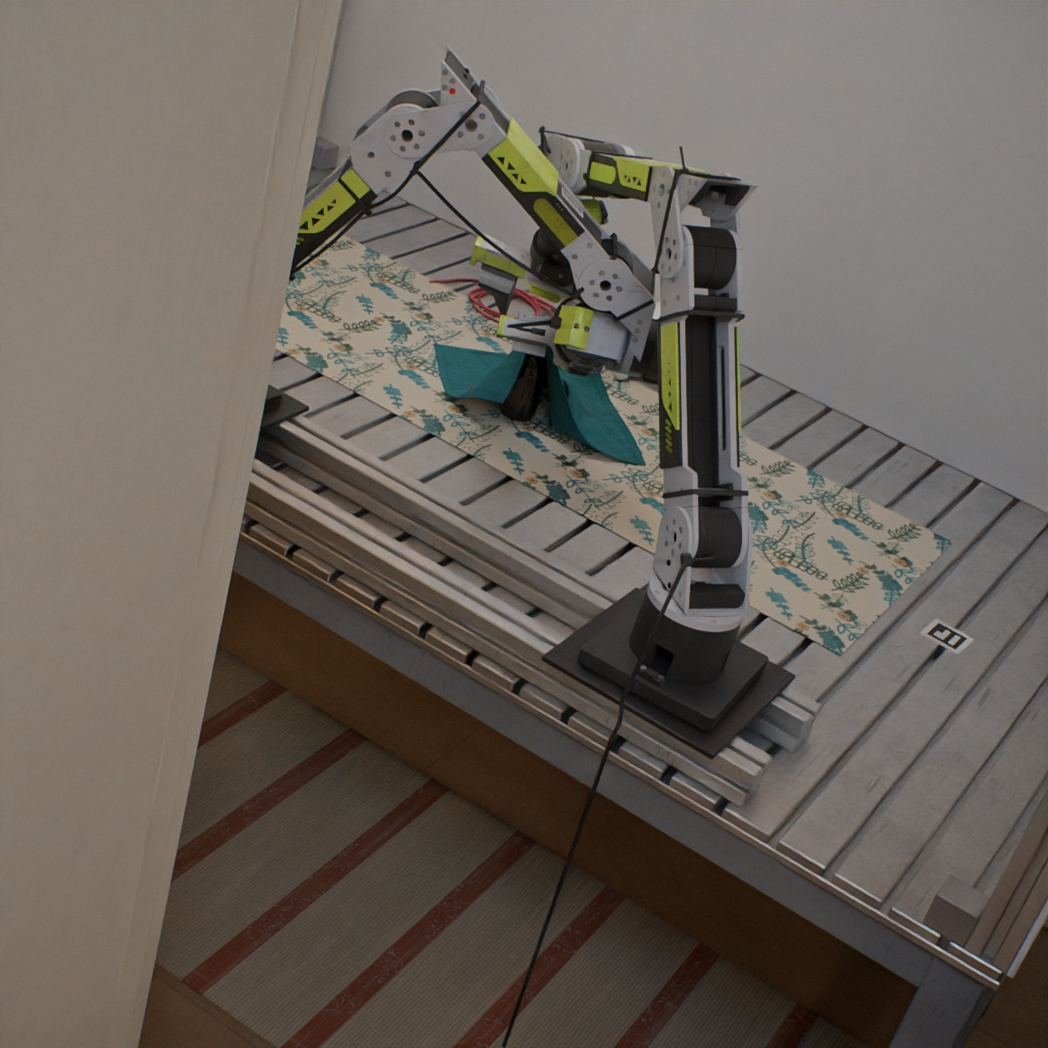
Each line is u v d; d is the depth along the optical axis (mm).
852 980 2519
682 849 2673
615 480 2033
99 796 1104
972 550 2119
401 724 2759
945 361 2269
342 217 1715
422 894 2436
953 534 2141
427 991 2283
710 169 2354
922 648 1885
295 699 2737
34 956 1115
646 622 1596
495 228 2566
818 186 2281
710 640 1576
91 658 1009
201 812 2463
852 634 1870
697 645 1576
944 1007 1514
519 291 2434
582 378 2221
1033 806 1703
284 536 1747
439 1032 2229
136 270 871
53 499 889
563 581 1736
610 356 1780
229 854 2406
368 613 1705
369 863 2462
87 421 888
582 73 2407
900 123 2197
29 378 819
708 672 1600
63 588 940
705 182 1554
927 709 1782
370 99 2607
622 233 2457
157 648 1092
